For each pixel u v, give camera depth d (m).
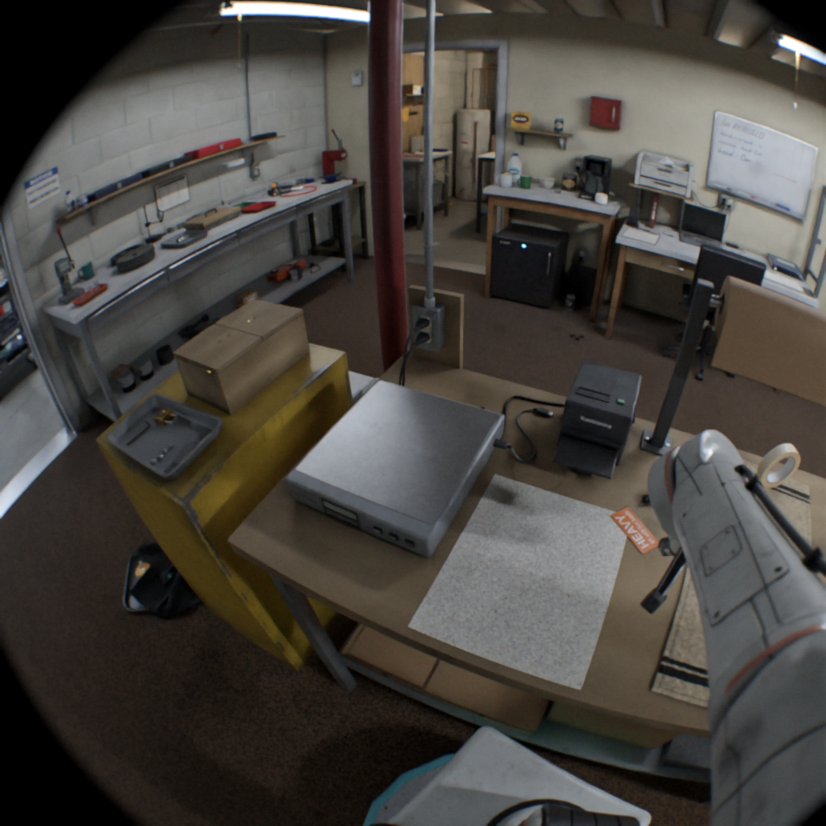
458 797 0.460
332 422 1.241
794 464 0.835
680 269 2.530
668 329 3.283
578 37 2.316
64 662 1.161
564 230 3.382
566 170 3.063
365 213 3.886
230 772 1.040
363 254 4.141
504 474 0.913
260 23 2.207
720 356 0.744
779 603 0.151
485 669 0.614
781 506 0.835
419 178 4.497
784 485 0.881
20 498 1.773
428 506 0.768
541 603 0.699
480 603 0.699
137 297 1.907
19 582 1.371
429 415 0.943
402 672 1.190
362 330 3.109
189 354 0.967
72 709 1.017
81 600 1.412
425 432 0.905
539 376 2.726
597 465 0.856
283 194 2.937
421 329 1.102
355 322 3.198
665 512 0.367
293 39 2.594
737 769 0.103
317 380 1.123
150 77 1.711
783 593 0.154
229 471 0.903
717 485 0.295
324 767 1.119
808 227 2.447
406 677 1.178
